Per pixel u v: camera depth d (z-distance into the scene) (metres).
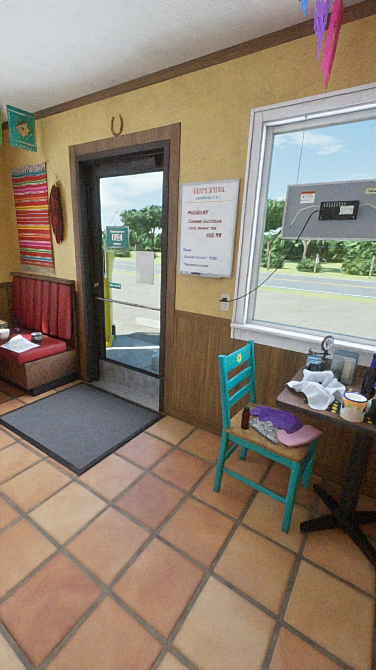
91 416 2.555
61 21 1.595
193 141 1.980
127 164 2.427
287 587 1.340
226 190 1.919
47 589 1.290
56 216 2.796
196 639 1.148
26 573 1.348
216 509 1.718
